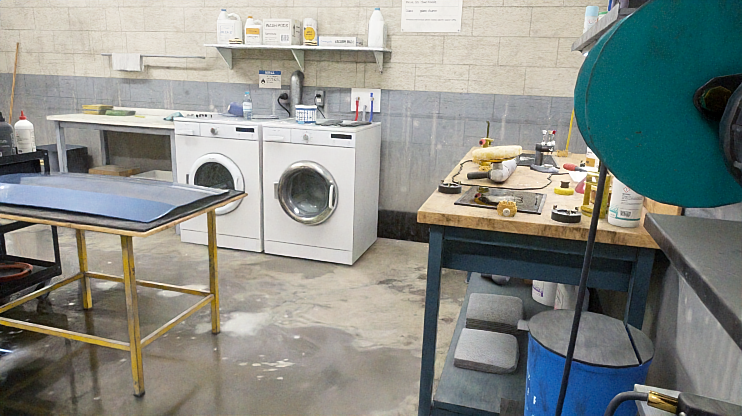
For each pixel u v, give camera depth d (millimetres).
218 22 4224
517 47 3769
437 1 3847
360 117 4217
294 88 4218
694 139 800
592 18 2799
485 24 3795
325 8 4098
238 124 3704
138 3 4551
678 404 739
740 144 556
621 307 2146
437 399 1875
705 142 796
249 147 3721
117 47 4710
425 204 1771
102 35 4726
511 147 2125
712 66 772
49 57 4944
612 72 810
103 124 4257
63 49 4879
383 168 4259
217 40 4276
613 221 1592
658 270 1671
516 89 3835
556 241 1629
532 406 1387
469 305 2507
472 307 2484
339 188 3597
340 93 4219
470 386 1962
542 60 3742
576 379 1260
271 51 4305
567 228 1567
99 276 2827
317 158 3593
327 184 3564
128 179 2536
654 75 795
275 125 3624
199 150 3843
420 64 3989
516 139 3914
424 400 1879
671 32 776
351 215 3617
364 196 3828
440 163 4117
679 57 781
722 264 474
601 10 3567
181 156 3898
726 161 600
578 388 1263
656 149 817
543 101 3801
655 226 606
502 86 3858
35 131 5193
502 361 2065
